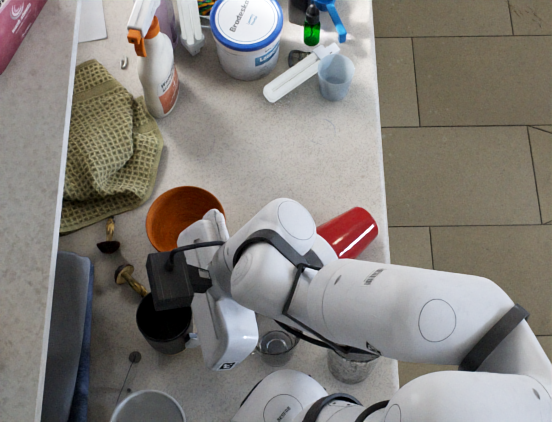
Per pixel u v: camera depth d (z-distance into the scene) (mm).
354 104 1457
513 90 2523
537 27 2614
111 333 1295
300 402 938
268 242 1006
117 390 1260
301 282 1000
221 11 1409
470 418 674
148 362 1277
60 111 942
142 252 1349
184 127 1440
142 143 1404
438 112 2494
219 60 1478
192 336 1196
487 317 785
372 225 1308
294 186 1394
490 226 2346
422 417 667
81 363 1230
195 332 1295
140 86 1474
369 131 1435
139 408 1228
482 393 692
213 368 1132
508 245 2323
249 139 1430
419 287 764
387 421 695
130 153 1394
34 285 860
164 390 1260
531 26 2616
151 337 1188
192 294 1086
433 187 2396
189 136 1433
